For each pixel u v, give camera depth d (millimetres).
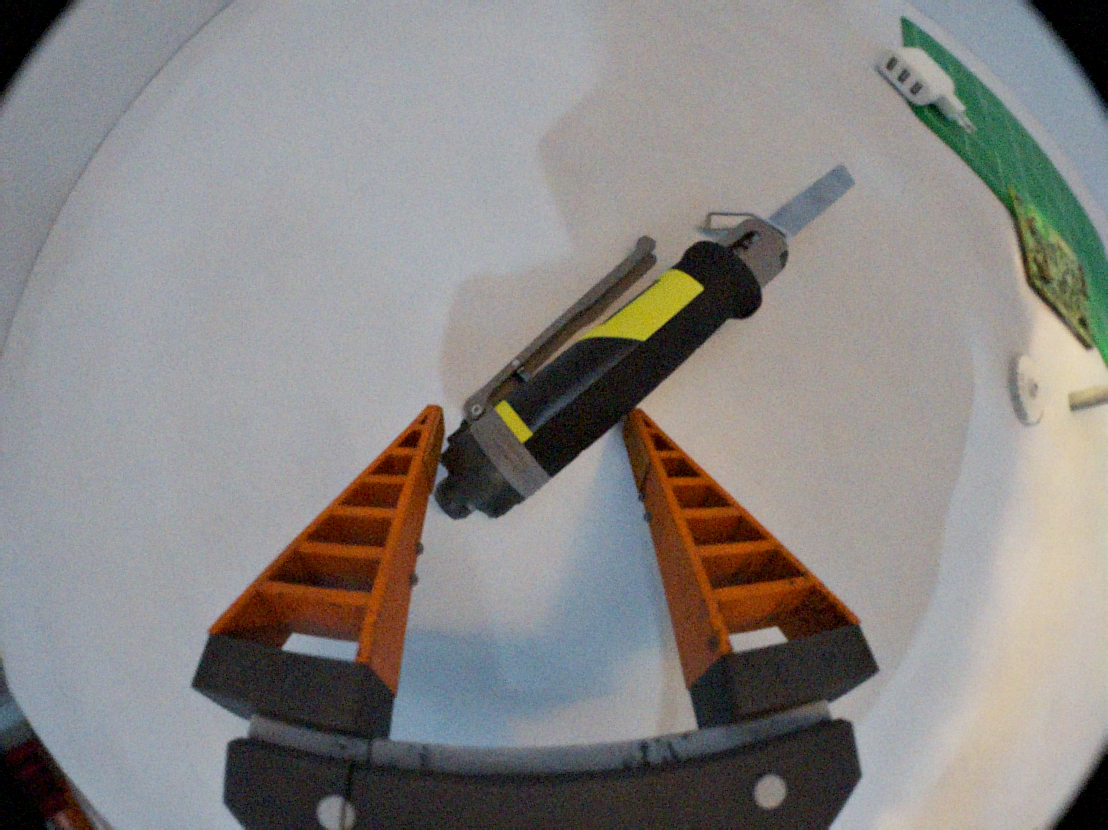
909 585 139
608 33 172
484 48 169
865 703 133
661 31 173
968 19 171
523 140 160
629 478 144
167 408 144
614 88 165
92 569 133
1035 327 158
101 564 134
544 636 137
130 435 143
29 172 109
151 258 154
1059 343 158
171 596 134
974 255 161
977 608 137
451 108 162
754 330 151
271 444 143
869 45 186
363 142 160
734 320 151
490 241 153
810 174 162
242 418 144
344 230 154
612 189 157
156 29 143
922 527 142
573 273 152
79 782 105
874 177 164
